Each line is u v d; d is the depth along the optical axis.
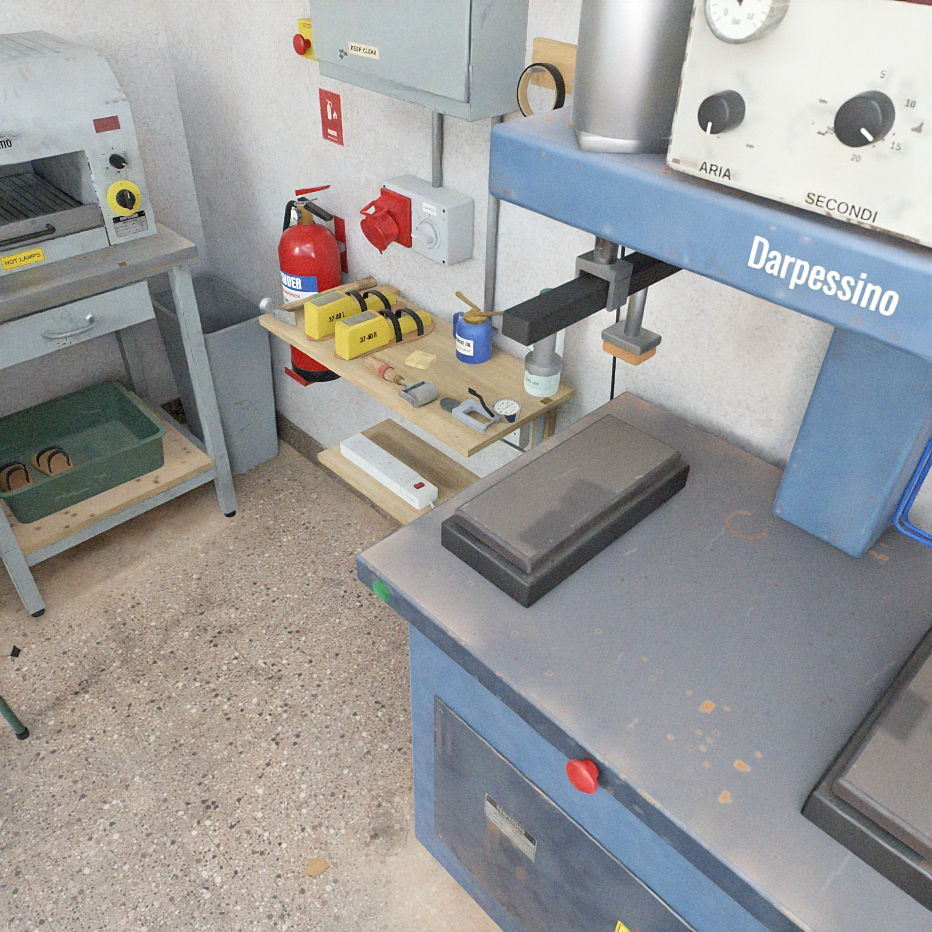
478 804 1.315
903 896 0.757
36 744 1.789
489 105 1.346
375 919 1.523
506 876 1.360
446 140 1.571
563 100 1.285
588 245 1.429
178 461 2.247
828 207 0.645
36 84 1.643
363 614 2.115
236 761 1.772
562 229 1.456
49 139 1.664
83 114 1.688
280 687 1.928
